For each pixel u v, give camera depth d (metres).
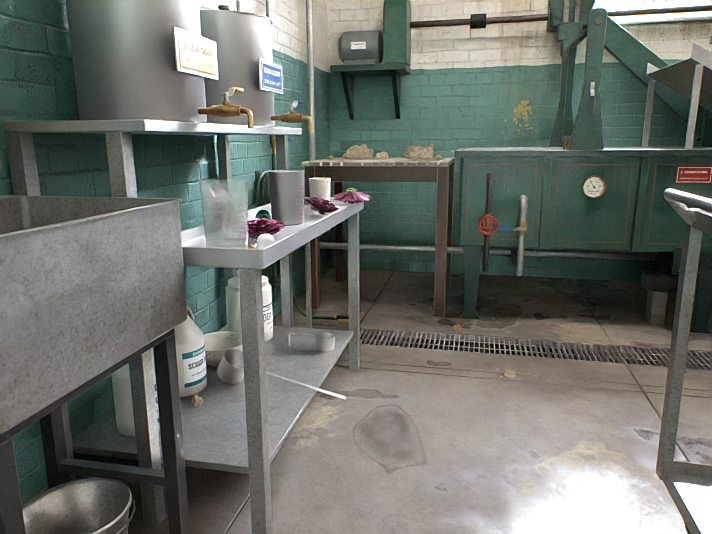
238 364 1.926
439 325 2.994
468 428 1.932
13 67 1.342
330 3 3.938
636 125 3.683
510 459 1.746
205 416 1.657
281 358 2.089
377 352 2.622
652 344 2.705
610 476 1.659
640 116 3.667
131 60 1.346
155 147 1.932
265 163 2.928
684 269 1.277
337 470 1.693
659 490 1.594
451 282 3.886
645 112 3.357
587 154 2.724
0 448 0.790
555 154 2.756
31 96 1.397
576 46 3.394
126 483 1.640
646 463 1.724
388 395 2.182
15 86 1.349
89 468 1.329
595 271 3.934
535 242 2.895
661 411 2.048
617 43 3.431
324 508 1.520
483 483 1.626
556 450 1.795
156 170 1.944
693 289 1.305
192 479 1.655
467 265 3.038
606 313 3.182
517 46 3.736
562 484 1.621
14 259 0.761
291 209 1.772
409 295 3.571
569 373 2.377
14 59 1.344
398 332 2.894
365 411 2.056
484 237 2.836
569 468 1.698
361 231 4.243
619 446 1.818
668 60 3.566
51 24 1.453
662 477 1.381
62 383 0.860
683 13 3.667
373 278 4.012
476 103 3.868
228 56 1.844
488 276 4.047
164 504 1.544
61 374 0.857
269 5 2.792
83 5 1.331
